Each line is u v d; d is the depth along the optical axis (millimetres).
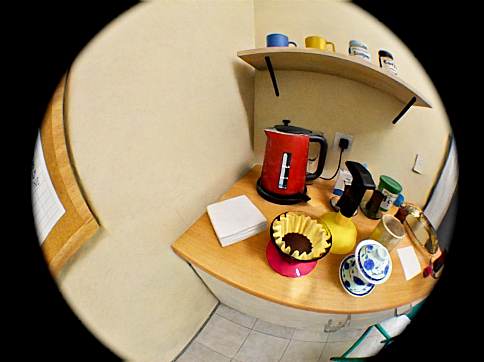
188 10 87
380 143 368
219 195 469
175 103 218
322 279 197
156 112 189
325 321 245
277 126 363
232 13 184
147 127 183
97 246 117
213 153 382
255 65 381
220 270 229
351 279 167
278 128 332
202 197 383
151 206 230
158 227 253
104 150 123
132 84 122
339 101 385
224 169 460
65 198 57
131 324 128
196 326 473
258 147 647
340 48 243
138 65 111
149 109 174
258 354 386
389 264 125
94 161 110
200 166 345
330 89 377
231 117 416
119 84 101
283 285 199
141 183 201
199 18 129
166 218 272
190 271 387
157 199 242
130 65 98
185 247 269
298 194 404
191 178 324
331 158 515
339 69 259
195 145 308
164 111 203
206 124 321
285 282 204
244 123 509
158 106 187
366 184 182
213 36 203
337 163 512
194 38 166
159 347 180
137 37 66
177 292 328
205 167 365
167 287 286
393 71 117
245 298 322
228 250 270
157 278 253
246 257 256
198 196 365
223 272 225
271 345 449
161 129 212
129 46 69
